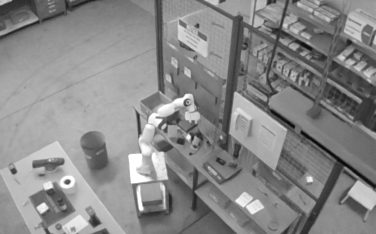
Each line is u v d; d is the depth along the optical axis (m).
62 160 3.664
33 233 3.152
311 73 5.085
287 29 4.604
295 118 1.108
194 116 3.904
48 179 3.624
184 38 3.732
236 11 4.706
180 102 3.849
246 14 4.878
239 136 3.665
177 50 3.911
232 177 3.715
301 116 1.097
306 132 1.160
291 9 4.952
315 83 4.904
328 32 4.613
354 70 4.003
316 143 1.087
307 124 1.080
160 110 3.610
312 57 4.718
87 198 3.476
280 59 5.189
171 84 4.290
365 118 2.330
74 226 3.227
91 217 3.217
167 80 4.330
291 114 1.116
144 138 3.664
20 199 3.422
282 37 4.991
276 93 1.193
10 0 6.871
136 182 3.866
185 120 4.126
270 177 3.586
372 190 4.310
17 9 7.790
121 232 3.216
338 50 4.306
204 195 4.122
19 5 7.769
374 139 2.263
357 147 1.002
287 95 1.168
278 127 3.126
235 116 3.434
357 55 4.135
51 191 3.461
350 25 3.814
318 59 4.685
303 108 1.123
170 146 4.585
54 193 3.498
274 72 5.427
